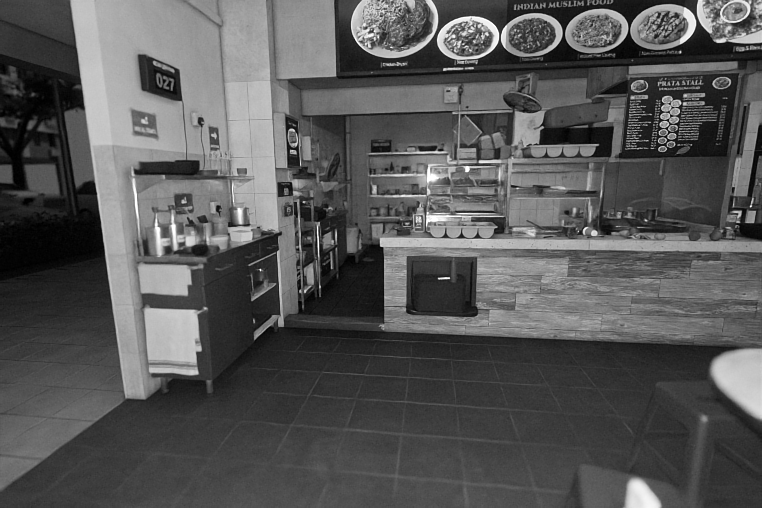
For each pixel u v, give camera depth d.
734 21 2.621
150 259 2.243
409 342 3.161
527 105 4.697
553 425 2.084
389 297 3.328
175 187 2.606
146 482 1.712
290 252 3.647
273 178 3.276
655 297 3.032
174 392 2.441
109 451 1.911
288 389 2.465
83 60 2.024
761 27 2.606
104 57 2.027
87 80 2.041
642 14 2.685
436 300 3.052
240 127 3.235
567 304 3.134
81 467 1.806
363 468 1.785
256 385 2.517
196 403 2.319
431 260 3.208
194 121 2.767
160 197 2.464
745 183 4.533
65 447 1.943
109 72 2.060
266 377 2.618
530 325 3.206
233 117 3.228
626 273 3.029
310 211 4.254
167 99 2.513
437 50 2.904
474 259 3.162
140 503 1.601
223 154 2.830
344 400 2.337
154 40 2.387
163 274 2.178
